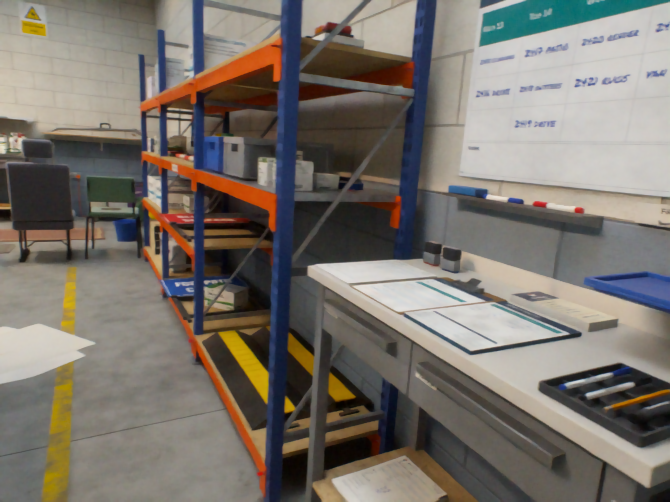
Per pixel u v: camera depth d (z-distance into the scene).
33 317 3.261
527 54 1.304
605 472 0.651
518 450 0.781
